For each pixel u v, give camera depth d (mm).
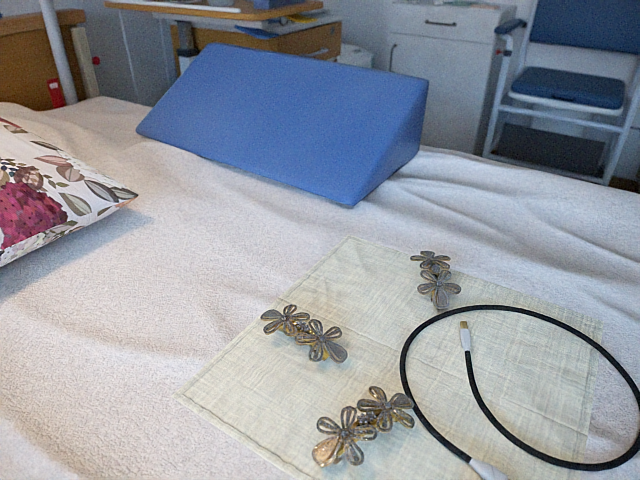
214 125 826
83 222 572
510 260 584
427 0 2199
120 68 1549
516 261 582
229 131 807
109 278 541
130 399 399
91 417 382
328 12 1717
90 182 578
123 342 455
